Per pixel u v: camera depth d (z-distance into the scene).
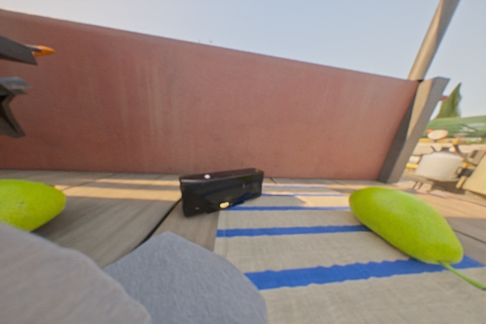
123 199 0.189
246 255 0.111
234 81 0.282
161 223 0.153
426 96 0.322
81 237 0.118
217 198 0.168
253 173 0.192
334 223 0.166
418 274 0.105
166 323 0.066
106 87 0.256
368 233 0.151
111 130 0.280
